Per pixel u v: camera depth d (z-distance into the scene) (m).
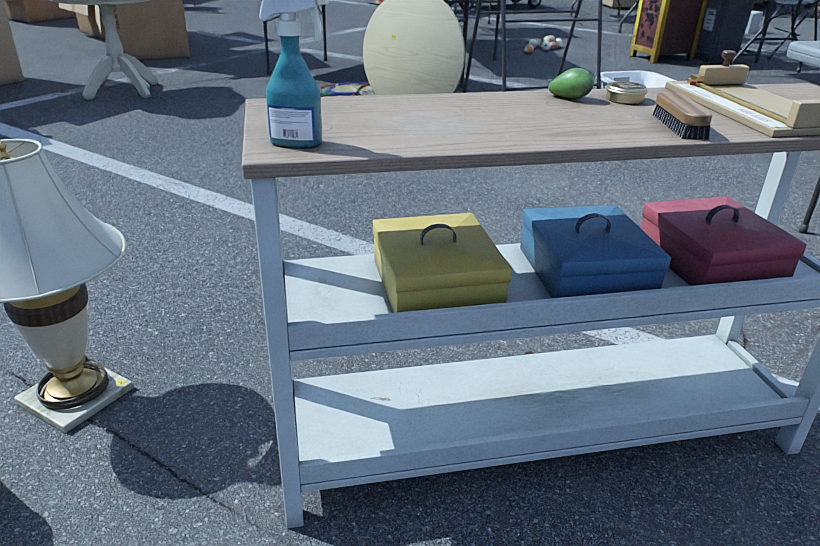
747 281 1.262
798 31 7.107
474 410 1.482
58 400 1.600
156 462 1.481
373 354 1.853
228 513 1.363
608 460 1.518
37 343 1.499
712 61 5.518
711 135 1.094
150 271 2.233
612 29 6.931
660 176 3.144
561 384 1.570
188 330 1.935
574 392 1.545
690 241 1.326
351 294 1.284
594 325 1.221
